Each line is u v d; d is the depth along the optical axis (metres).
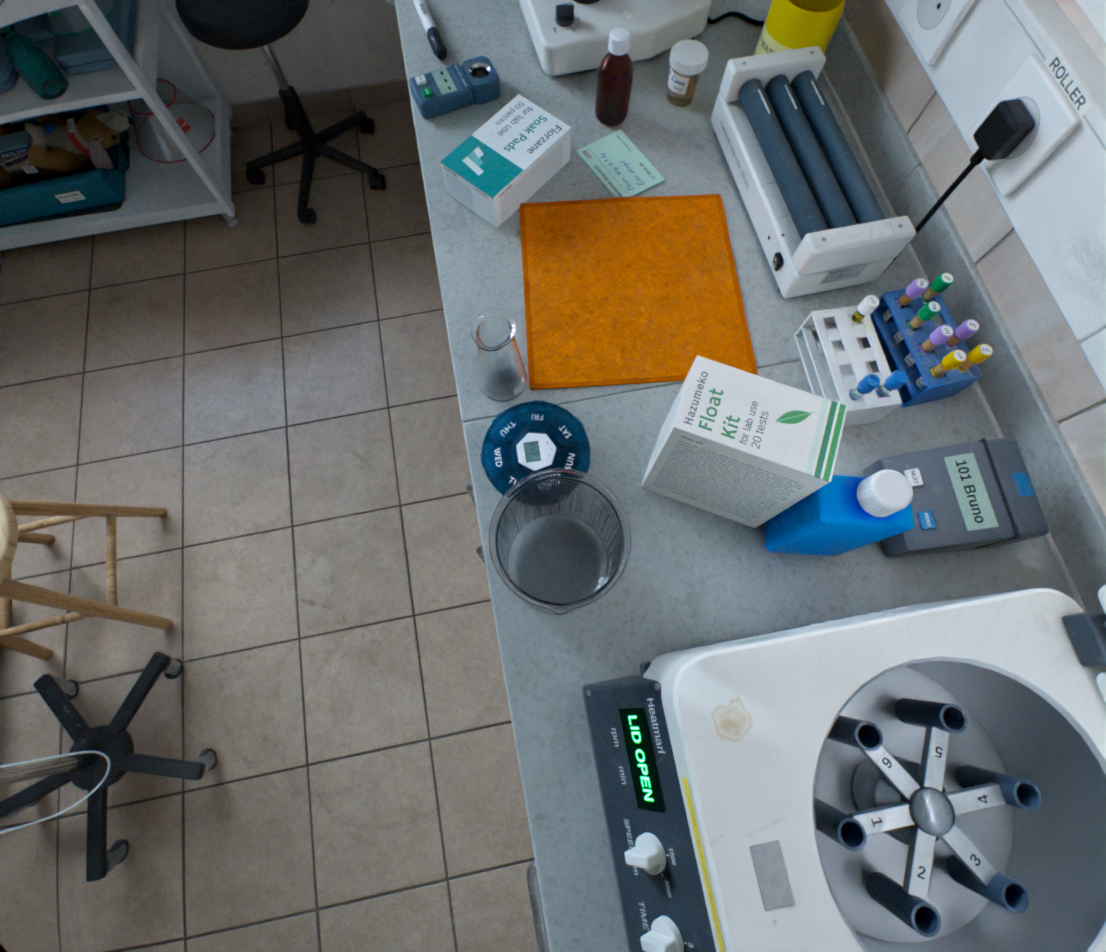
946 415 0.637
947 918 0.433
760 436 0.445
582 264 0.695
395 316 1.715
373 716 1.363
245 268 1.768
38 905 1.231
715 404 0.453
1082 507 0.552
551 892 0.492
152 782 1.315
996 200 0.590
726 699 0.387
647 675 0.501
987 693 0.441
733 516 0.585
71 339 1.686
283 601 1.448
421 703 1.373
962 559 0.586
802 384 0.649
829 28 0.681
